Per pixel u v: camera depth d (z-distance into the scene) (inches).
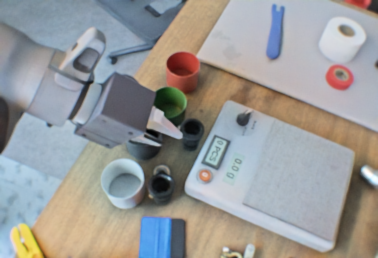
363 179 23.98
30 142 63.64
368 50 30.39
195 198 22.88
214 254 20.96
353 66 29.17
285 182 21.27
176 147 24.86
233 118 24.00
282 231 20.43
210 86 27.90
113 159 24.15
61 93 14.17
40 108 14.25
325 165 21.99
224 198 20.94
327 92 27.45
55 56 14.34
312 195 20.86
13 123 15.65
